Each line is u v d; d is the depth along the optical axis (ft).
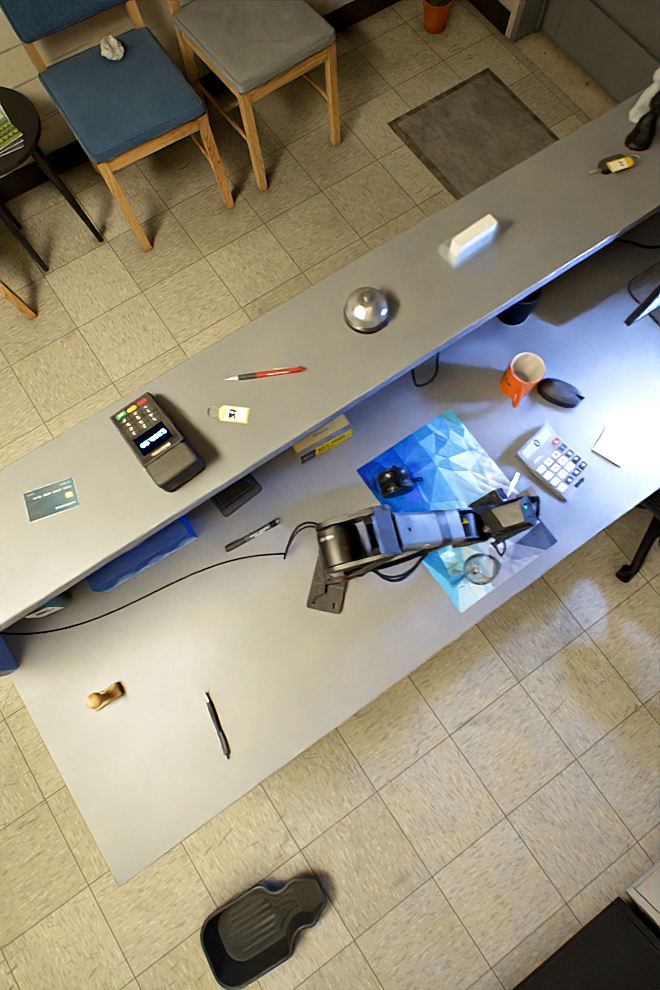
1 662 3.518
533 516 3.129
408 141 7.795
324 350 3.074
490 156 7.720
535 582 6.197
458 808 5.595
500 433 4.095
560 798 5.623
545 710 5.843
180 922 5.324
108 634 3.704
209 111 7.941
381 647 3.690
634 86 7.633
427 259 3.232
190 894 5.386
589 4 7.503
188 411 2.974
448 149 7.749
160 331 7.008
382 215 7.485
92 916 5.334
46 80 6.069
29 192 7.558
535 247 3.257
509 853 5.491
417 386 4.062
